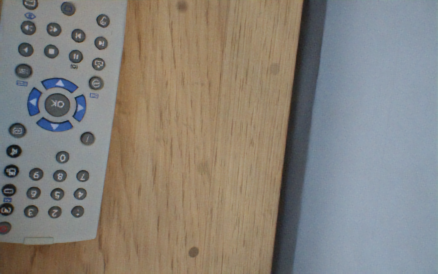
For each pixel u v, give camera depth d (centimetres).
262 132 31.3
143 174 28.5
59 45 23.0
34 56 22.7
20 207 23.6
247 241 32.3
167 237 29.9
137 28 26.9
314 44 34.6
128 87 27.2
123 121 27.5
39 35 22.6
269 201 32.5
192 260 30.9
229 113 30.1
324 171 33.0
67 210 24.6
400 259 26.5
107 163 27.5
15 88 22.6
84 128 24.2
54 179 24.3
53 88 23.3
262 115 31.1
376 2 28.8
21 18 22.2
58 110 23.4
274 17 30.2
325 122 33.1
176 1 27.5
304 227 35.1
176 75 28.3
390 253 27.2
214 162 30.3
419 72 25.6
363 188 29.3
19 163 23.3
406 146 26.2
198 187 30.1
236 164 30.9
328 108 32.8
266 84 30.8
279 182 32.6
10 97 22.6
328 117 32.8
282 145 32.1
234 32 29.3
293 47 31.1
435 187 24.4
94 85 23.8
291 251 36.7
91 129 24.3
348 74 30.9
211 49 28.8
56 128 23.5
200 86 29.0
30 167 23.5
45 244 24.4
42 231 24.3
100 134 24.5
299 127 36.1
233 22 29.1
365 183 29.2
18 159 23.2
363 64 29.7
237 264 32.3
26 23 22.2
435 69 24.7
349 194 30.5
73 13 23.3
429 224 24.7
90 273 28.3
